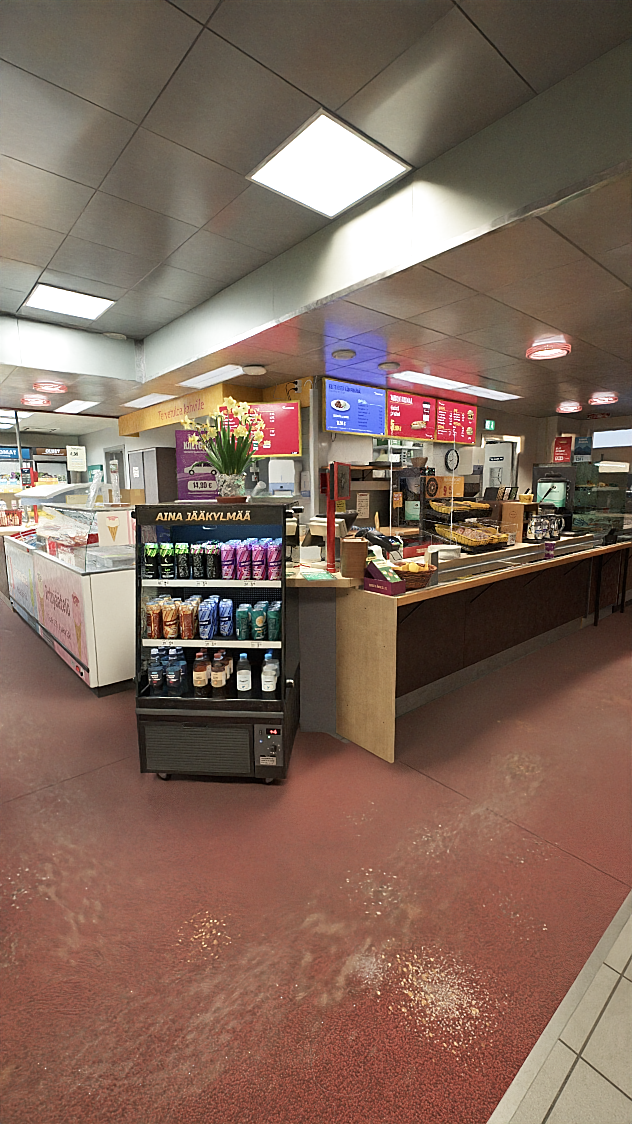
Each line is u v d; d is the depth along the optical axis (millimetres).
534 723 2824
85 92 1927
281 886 1687
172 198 2635
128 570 3207
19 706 3092
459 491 3951
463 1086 1124
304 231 2984
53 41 1707
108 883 1705
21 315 4404
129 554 3941
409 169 2389
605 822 1995
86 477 10562
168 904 1618
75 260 3345
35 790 2233
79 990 1344
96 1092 1118
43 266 3433
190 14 1613
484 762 2431
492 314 3233
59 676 3579
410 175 2443
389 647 2352
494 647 3552
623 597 5193
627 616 5088
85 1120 1069
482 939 1486
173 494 6979
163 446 7376
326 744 2610
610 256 2424
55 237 3037
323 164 2351
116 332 4902
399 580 2381
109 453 9487
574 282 2732
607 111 1783
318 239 2986
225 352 4100
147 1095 1112
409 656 2885
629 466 8157
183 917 1569
